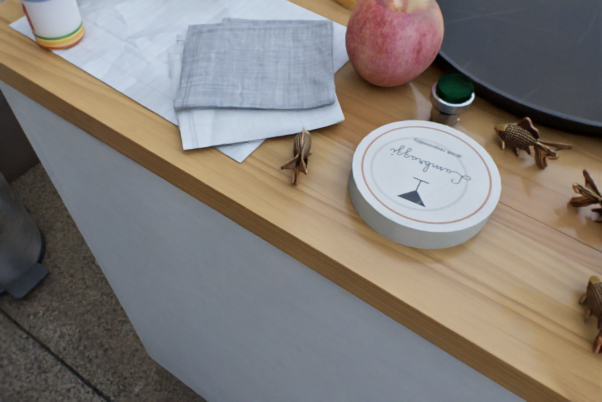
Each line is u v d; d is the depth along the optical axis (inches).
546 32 17.43
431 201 12.26
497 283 11.86
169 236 19.10
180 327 28.43
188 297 23.32
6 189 44.05
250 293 18.20
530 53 16.70
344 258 12.10
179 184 14.33
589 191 12.58
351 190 13.02
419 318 11.60
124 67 15.87
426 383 14.67
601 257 12.37
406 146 13.32
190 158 13.82
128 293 30.27
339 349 16.82
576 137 14.77
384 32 13.65
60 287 48.99
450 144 13.40
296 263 14.33
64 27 15.70
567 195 13.48
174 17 17.51
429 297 11.58
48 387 43.45
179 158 13.81
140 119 14.63
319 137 14.46
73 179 21.13
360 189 12.41
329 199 13.14
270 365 22.99
